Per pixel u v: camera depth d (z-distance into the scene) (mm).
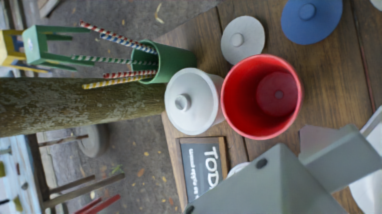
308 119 360
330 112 342
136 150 2002
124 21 1868
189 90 369
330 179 117
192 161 495
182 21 1547
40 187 1619
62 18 2395
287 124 287
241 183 108
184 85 375
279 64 306
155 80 394
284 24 353
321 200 98
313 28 331
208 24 437
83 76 2318
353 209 342
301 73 357
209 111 363
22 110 297
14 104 290
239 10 399
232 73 322
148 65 440
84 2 2141
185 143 497
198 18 447
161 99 501
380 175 216
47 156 2931
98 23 2064
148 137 1892
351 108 327
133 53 406
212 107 361
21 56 2237
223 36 412
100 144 2116
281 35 366
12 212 1900
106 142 2148
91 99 372
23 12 2886
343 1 315
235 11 403
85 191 1844
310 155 119
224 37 412
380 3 287
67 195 1736
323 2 320
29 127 315
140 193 2051
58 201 1682
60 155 2804
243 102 370
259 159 114
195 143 484
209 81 359
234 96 351
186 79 376
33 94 308
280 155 101
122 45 1921
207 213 111
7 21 3060
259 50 379
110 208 2363
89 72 2248
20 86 302
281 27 364
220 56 432
